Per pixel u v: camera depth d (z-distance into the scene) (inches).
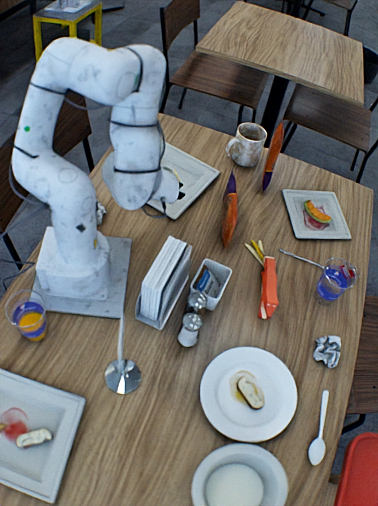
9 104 94.62
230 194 38.40
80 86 23.06
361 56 68.47
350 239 40.64
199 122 96.17
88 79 22.38
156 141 27.53
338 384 31.48
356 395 43.12
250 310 34.78
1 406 27.63
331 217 42.03
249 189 43.02
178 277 31.06
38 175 26.12
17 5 128.93
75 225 27.53
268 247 38.86
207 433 28.45
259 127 43.63
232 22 68.46
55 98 25.68
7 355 30.08
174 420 28.81
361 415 42.42
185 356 31.84
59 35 98.77
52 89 24.83
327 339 33.03
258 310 34.85
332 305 35.85
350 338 34.06
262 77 79.46
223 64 80.73
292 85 112.24
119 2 129.86
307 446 28.31
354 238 40.79
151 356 31.54
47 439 26.77
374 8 186.02
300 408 30.10
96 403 28.90
